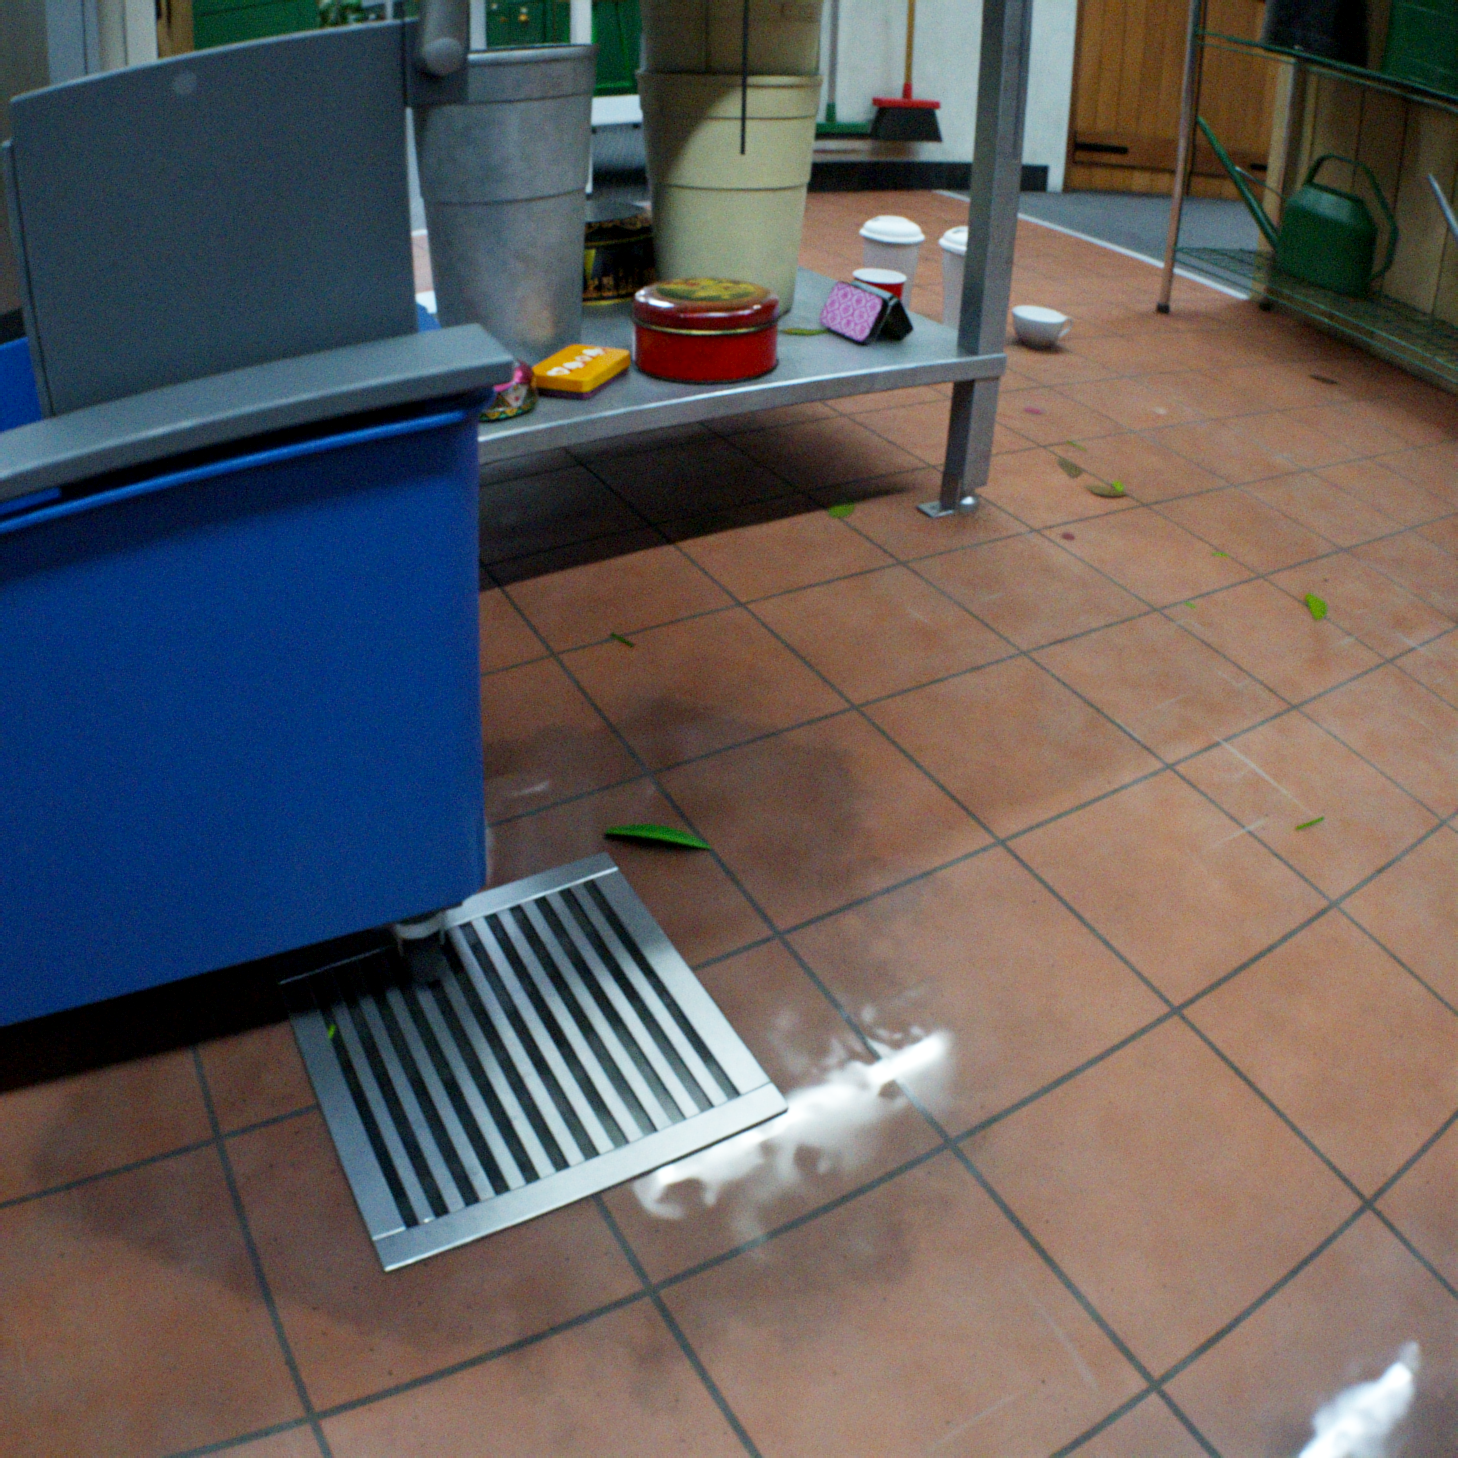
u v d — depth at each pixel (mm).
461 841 653
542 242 1048
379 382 457
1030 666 1066
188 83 392
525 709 996
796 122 1140
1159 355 1946
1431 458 1657
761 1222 609
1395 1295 536
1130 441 1562
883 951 778
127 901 569
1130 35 3317
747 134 1125
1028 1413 507
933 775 932
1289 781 932
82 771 509
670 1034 714
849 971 763
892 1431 504
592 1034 715
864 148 3140
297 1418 492
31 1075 653
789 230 1234
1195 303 2340
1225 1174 621
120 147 395
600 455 1445
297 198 448
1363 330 2180
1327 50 1681
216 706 525
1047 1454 487
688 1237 600
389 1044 698
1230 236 3242
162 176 412
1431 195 1871
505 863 841
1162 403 1717
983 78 1032
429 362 472
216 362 475
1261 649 1109
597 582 1176
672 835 867
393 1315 550
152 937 592
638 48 4766
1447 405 1946
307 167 442
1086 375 1802
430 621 553
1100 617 1145
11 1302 516
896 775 931
